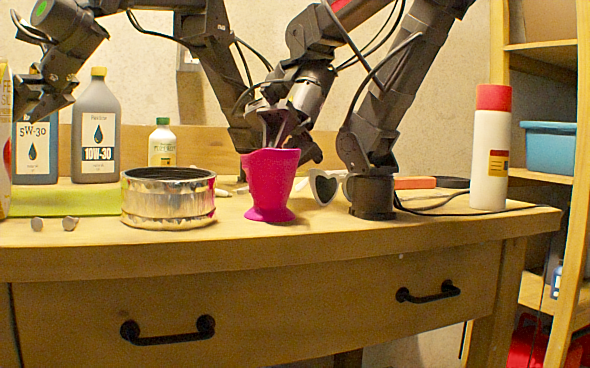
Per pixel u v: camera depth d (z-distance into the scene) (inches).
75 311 19.92
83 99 34.59
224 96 37.45
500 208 30.69
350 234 23.78
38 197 27.13
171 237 20.20
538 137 59.36
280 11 48.25
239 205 29.34
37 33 24.77
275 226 23.64
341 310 26.46
